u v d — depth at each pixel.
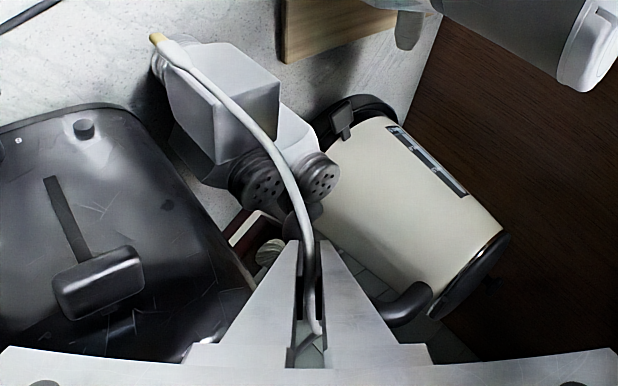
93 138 0.225
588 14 0.190
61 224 0.175
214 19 0.282
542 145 0.430
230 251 0.207
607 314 0.422
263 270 0.578
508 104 0.445
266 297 0.112
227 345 0.083
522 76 0.420
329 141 0.428
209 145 0.237
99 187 0.199
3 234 0.167
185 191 0.225
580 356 0.063
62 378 0.059
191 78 0.224
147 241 0.184
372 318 0.100
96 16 0.224
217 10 0.278
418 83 0.529
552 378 0.058
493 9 0.234
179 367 0.064
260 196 0.289
